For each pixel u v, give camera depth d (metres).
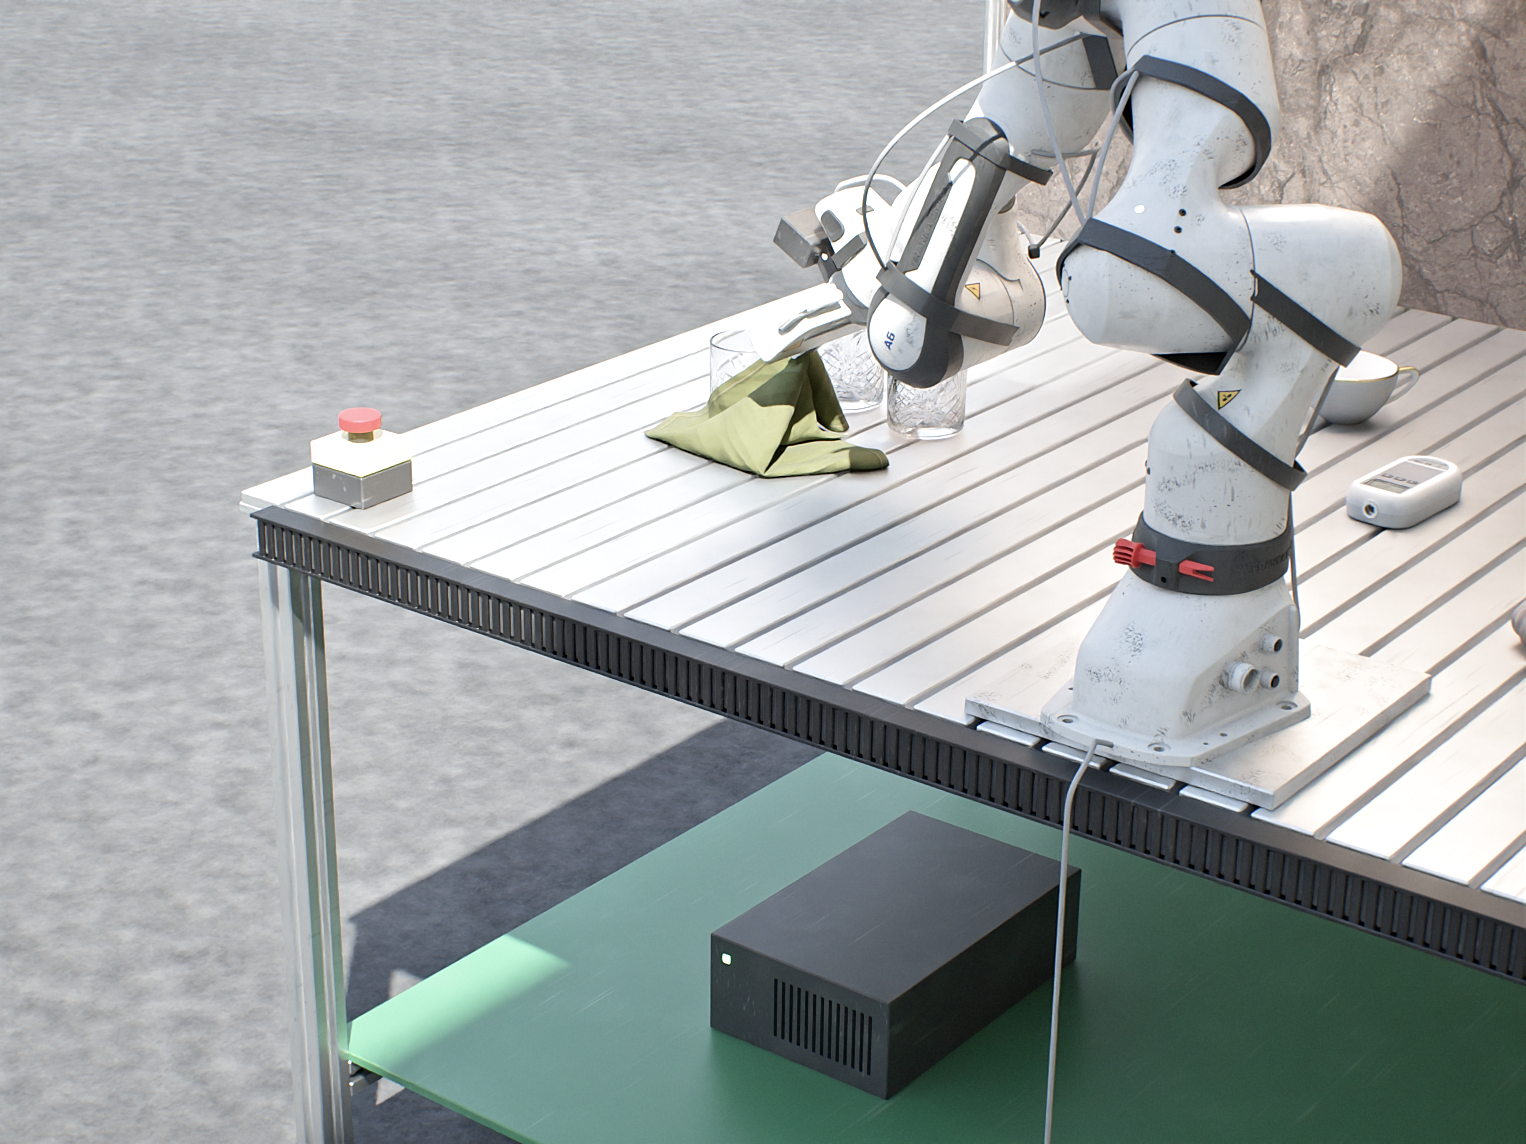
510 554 2.450
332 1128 2.853
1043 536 2.501
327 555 2.500
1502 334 3.113
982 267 2.462
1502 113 3.066
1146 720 2.038
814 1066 2.816
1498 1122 2.731
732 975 2.852
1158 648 2.040
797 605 2.344
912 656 2.244
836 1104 2.760
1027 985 2.954
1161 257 1.968
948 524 2.528
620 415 2.815
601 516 2.541
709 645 2.270
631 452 2.709
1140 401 2.872
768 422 2.658
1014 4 2.187
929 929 2.864
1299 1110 2.752
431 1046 2.857
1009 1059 2.841
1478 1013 2.929
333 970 2.795
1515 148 3.068
